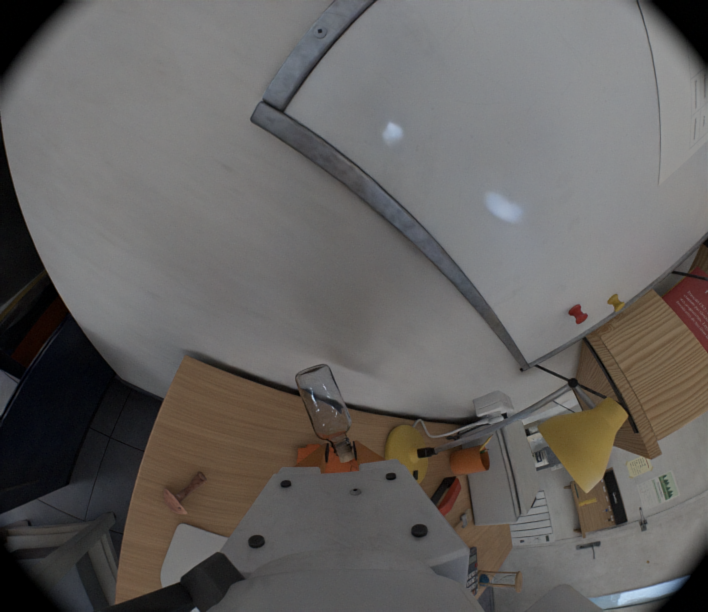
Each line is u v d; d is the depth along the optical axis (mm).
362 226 128
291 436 275
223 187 101
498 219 107
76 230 92
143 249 125
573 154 67
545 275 139
